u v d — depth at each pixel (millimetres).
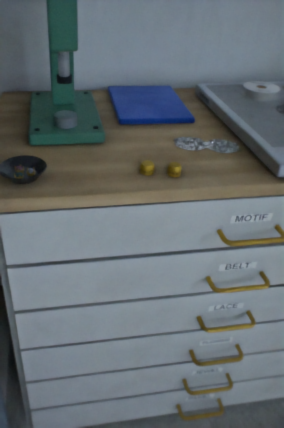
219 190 563
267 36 916
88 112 725
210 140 683
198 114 793
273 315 766
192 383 860
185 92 907
